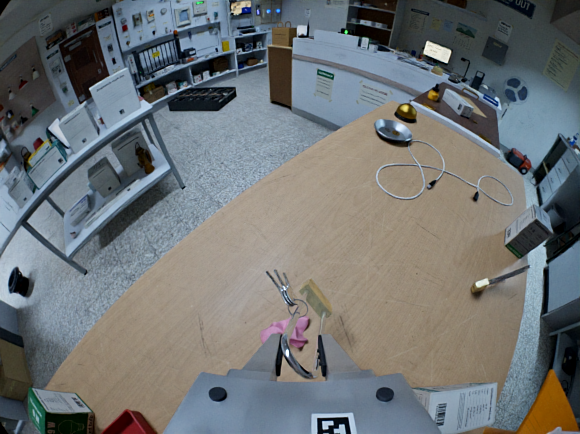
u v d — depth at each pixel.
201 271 0.315
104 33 1.140
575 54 0.811
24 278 0.657
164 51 2.213
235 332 0.267
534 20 0.984
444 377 0.237
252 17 2.947
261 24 3.183
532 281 1.254
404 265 0.352
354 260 0.352
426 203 0.445
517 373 0.818
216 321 0.272
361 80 1.602
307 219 0.395
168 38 2.102
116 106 0.809
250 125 2.172
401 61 1.294
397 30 2.372
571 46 0.789
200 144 1.935
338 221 0.397
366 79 1.569
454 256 0.368
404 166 0.516
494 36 1.591
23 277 0.650
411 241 0.383
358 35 2.890
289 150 1.923
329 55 1.598
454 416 0.154
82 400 0.118
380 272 0.342
